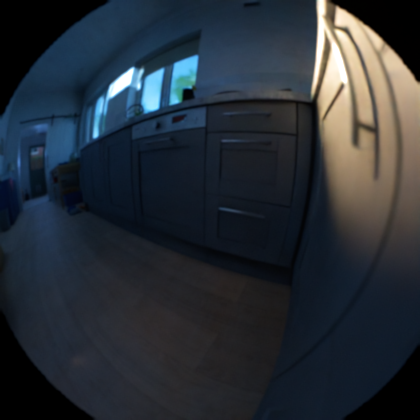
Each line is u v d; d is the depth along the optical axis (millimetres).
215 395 243
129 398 162
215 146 666
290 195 589
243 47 843
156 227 989
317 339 135
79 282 596
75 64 1023
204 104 613
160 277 789
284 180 583
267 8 476
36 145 2434
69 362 166
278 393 124
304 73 751
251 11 567
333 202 266
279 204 619
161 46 1119
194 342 449
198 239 855
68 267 671
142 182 949
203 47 968
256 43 780
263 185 627
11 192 867
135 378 251
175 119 706
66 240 961
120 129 912
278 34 649
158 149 819
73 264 715
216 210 755
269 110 520
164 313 566
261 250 711
